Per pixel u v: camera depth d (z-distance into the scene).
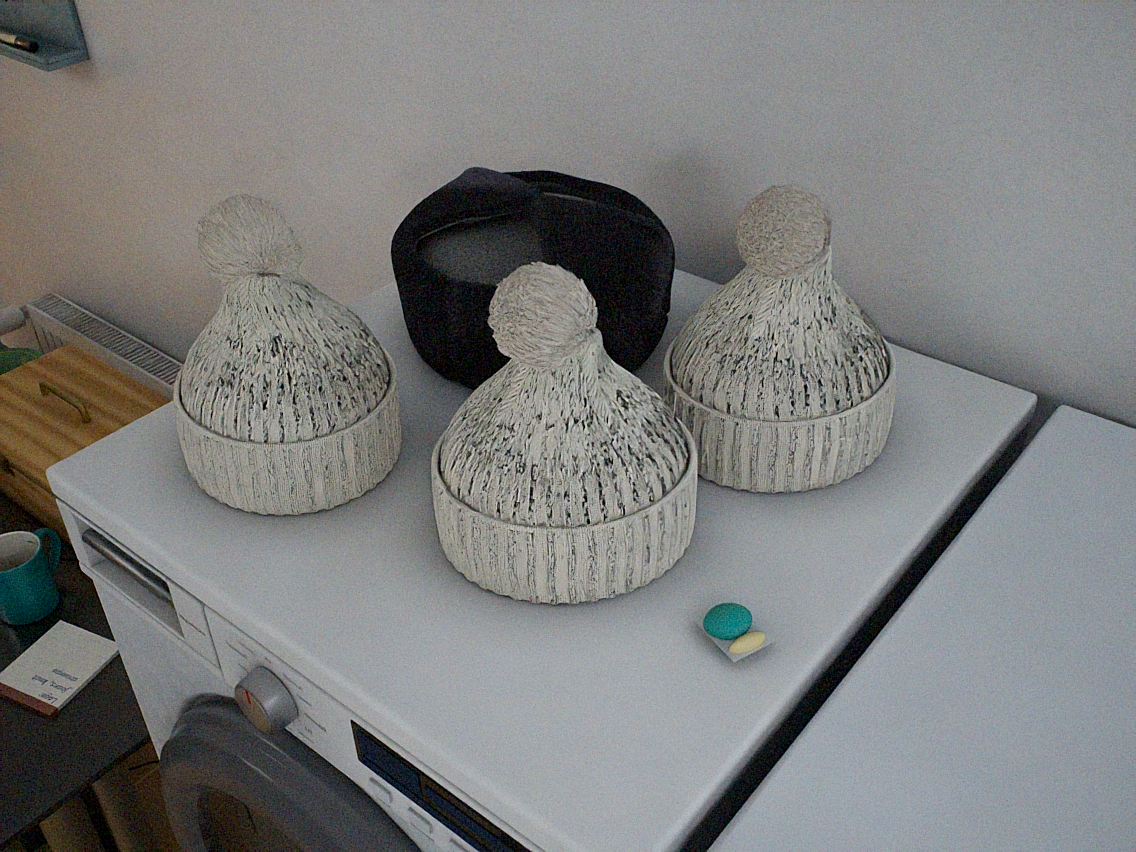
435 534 0.845
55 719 1.332
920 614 0.768
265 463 0.835
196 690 0.956
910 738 0.685
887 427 0.902
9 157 2.209
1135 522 0.838
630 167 1.210
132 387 1.673
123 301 2.186
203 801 0.999
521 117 1.278
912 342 1.088
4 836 1.206
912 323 1.078
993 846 0.625
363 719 0.743
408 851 0.804
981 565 0.805
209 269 0.826
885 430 0.894
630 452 0.759
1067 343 0.987
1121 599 0.775
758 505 0.864
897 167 1.011
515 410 0.754
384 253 1.568
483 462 0.761
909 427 0.940
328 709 0.768
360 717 0.745
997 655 0.737
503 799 0.661
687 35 1.087
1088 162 0.903
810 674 0.733
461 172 1.387
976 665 0.731
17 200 2.282
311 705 0.785
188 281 1.977
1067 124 0.900
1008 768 0.666
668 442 0.783
